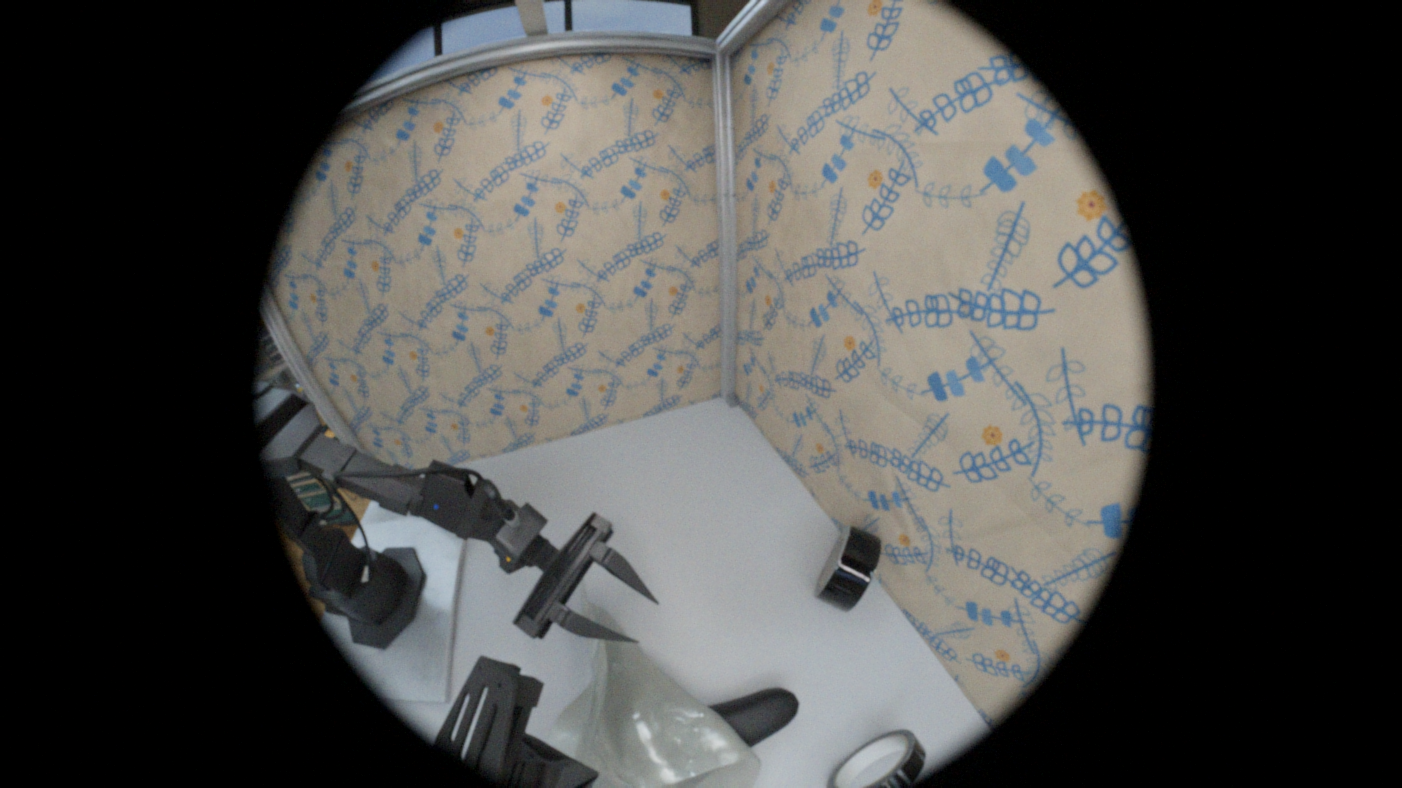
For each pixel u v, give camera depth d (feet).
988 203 0.404
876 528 1.052
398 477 0.603
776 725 0.519
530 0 0.415
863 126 0.626
